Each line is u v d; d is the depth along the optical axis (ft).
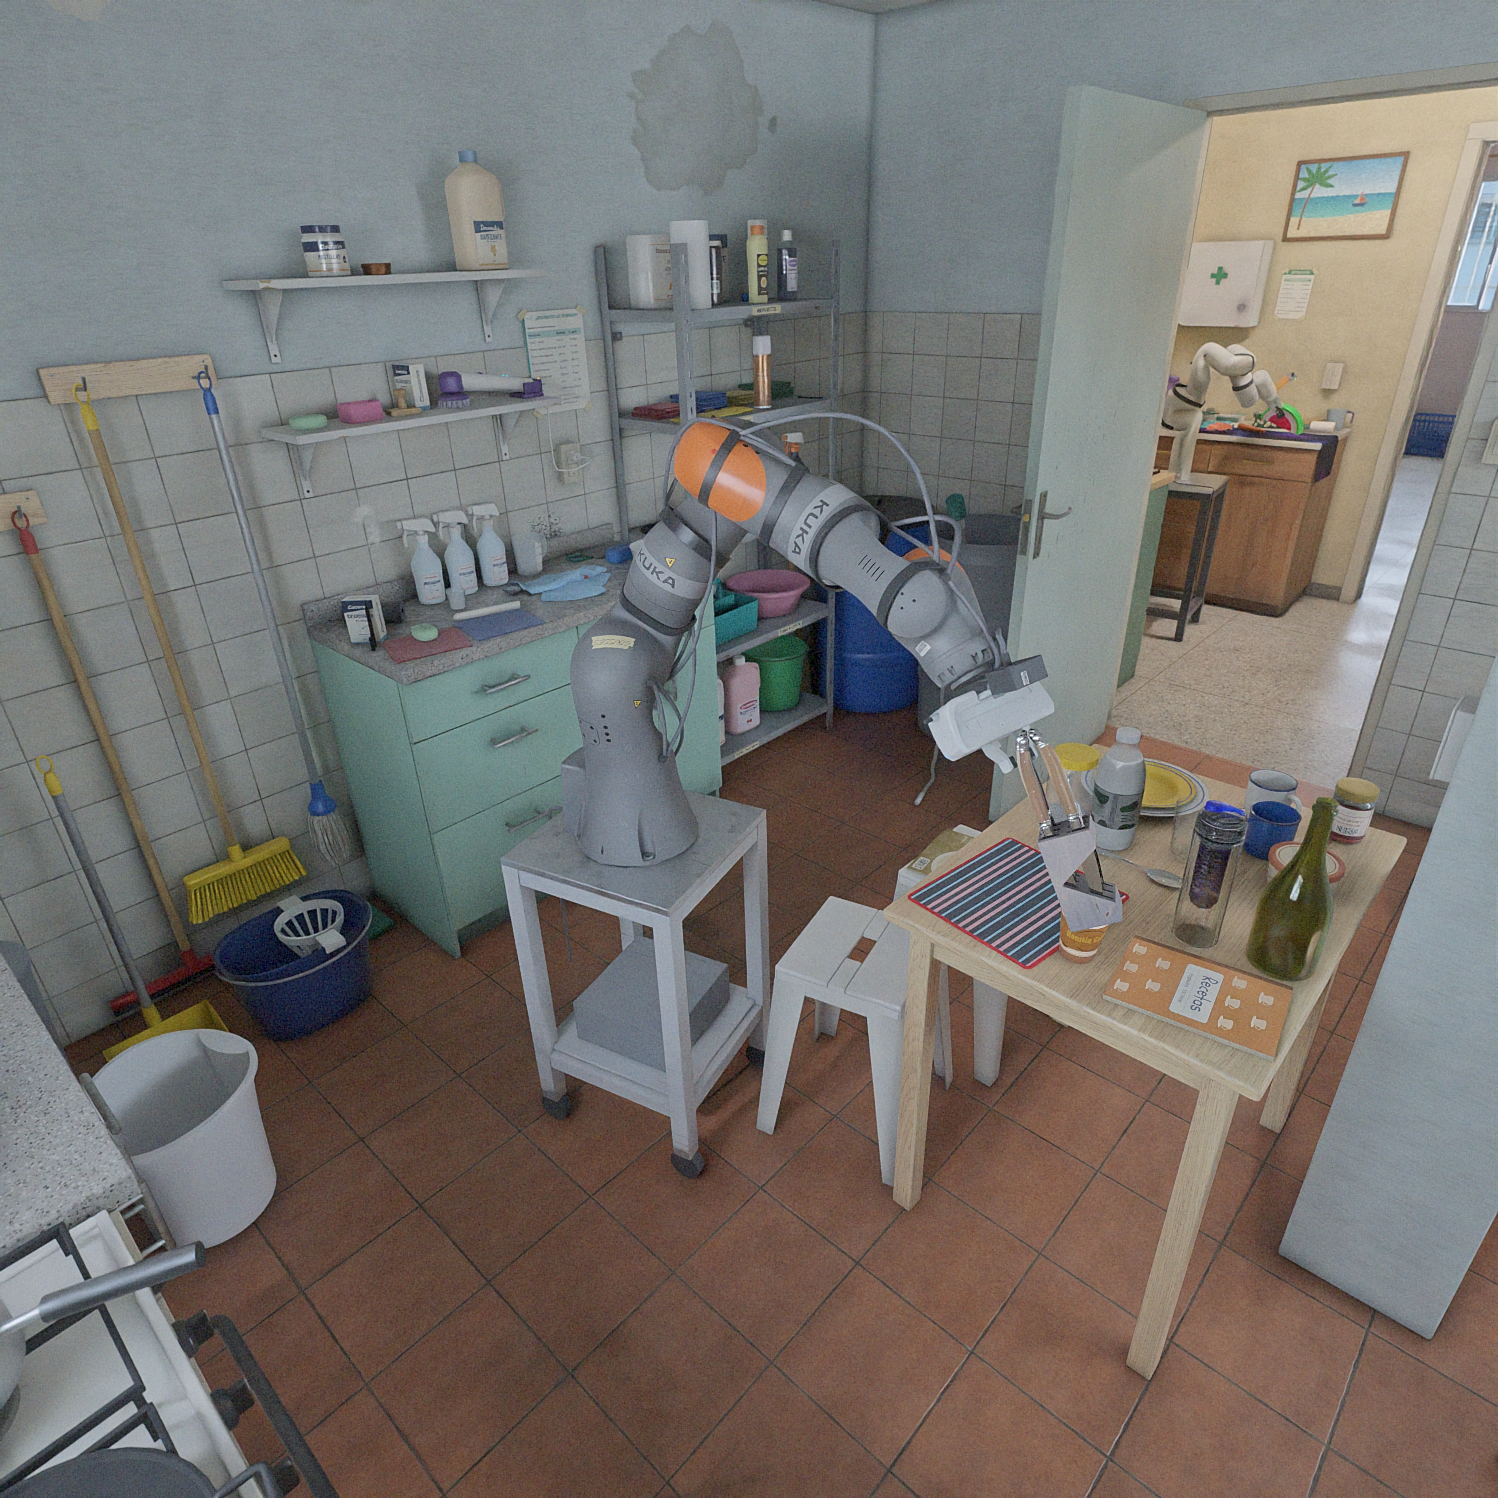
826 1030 7.745
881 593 4.260
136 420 6.942
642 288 9.246
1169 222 9.278
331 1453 5.129
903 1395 5.301
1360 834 5.616
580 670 5.364
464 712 7.925
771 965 8.531
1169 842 5.741
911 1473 4.962
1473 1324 5.550
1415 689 9.778
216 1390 2.816
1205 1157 4.507
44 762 7.168
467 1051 7.713
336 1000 7.972
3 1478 2.430
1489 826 4.328
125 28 6.253
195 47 6.551
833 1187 6.491
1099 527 10.187
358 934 7.954
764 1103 6.814
